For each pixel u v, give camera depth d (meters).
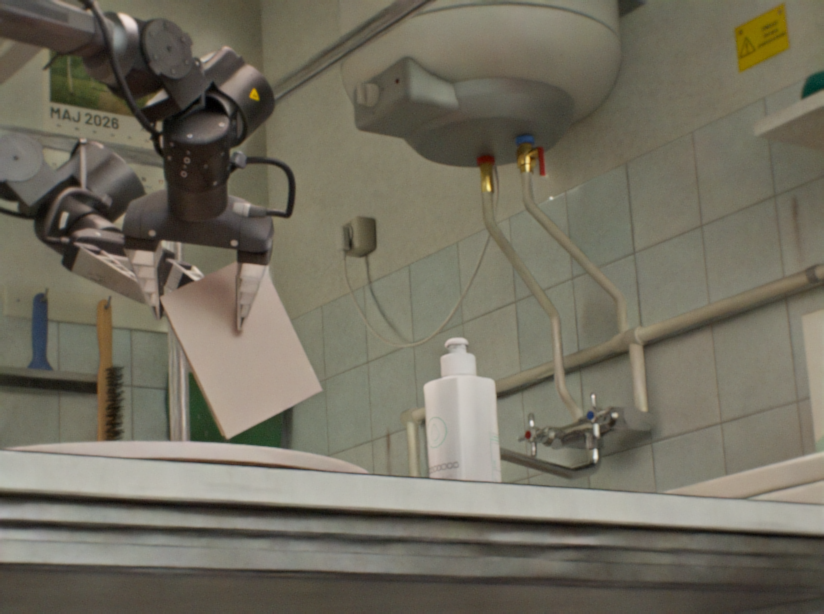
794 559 1.146
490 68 2.728
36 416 3.482
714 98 2.802
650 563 1.069
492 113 2.760
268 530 0.927
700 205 2.805
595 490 1.045
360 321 3.561
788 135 2.442
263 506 0.923
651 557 1.079
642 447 2.862
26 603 1.258
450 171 3.359
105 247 1.766
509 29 2.691
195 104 1.547
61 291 3.553
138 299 1.696
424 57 2.719
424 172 3.428
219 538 0.918
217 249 3.798
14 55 2.260
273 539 0.936
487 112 2.759
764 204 2.693
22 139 1.832
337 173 3.682
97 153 1.856
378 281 3.522
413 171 3.458
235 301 1.667
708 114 2.809
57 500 0.866
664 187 2.876
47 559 0.856
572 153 3.072
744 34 2.758
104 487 0.870
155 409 3.629
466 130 2.807
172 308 1.644
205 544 0.913
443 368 1.605
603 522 1.043
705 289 2.779
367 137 3.602
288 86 2.354
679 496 1.080
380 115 2.767
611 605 1.486
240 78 1.558
